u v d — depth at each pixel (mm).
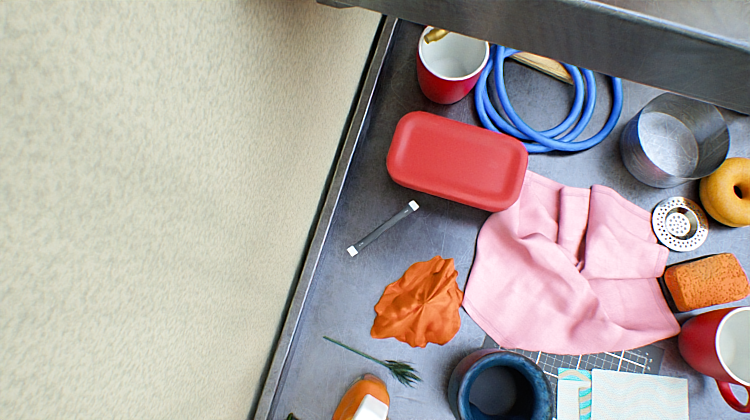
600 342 604
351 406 496
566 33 195
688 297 604
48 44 141
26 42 133
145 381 272
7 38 127
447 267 628
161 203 233
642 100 697
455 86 623
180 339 305
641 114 690
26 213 151
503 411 598
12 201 144
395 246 654
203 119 251
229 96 273
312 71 424
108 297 211
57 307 179
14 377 166
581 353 610
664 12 177
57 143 156
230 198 320
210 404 410
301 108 424
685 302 603
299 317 587
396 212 664
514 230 610
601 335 602
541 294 636
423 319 609
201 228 288
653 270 633
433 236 657
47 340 179
